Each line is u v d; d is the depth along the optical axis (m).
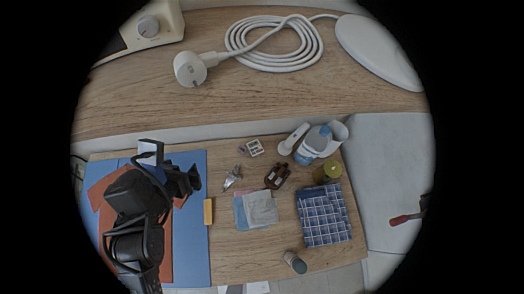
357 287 1.243
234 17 0.264
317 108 0.194
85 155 0.756
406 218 0.377
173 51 0.224
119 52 0.207
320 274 1.301
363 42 0.218
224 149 0.753
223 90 0.195
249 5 0.285
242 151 0.732
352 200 0.677
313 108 0.193
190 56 0.168
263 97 0.192
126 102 0.186
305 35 0.240
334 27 0.265
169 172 0.347
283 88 0.199
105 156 0.721
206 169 0.713
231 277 0.557
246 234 0.618
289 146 0.704
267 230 0.626
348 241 0.612
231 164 0.725
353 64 0.224
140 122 0.176
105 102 0.186
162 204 0.308
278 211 0.654
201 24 0.254
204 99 0.189
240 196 0.662
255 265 0.576
